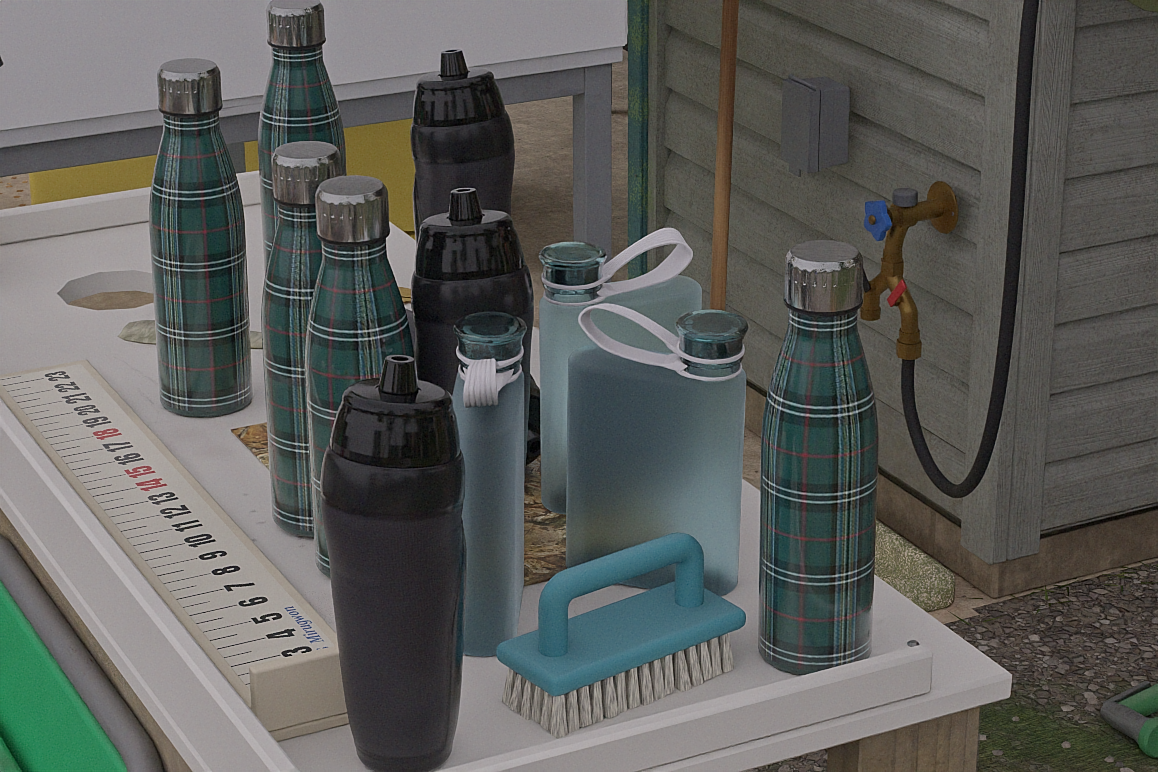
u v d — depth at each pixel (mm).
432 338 1708
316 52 2102
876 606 1708
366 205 1644
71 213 2381
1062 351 3557
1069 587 3716
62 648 1789
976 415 3581
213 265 1952
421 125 2026
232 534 1792
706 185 4182
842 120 3707
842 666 1571
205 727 1510
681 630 1594
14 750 1880
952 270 3591
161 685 1581
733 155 4079
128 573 1623
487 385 1579
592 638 1584
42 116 2887
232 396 1998
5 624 1905
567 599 1553
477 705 1591
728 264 4159
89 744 1740
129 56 2907
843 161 3732
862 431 1567
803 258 1539
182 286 1955
